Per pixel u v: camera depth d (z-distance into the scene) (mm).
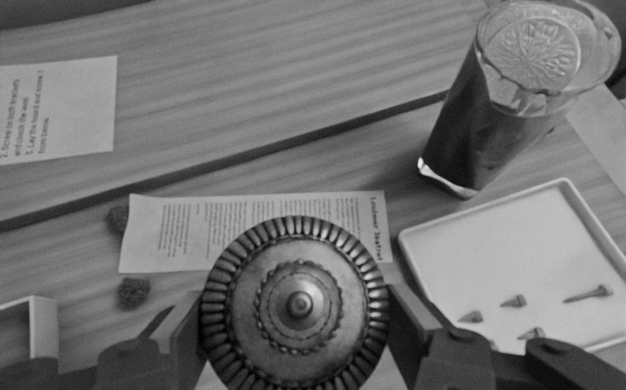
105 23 381
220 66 359
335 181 331
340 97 344
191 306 113
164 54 365
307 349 104
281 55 364
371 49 365
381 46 367
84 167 319
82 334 285
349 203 322
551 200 318
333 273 112
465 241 305
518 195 310
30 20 400
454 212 319
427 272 295
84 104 343
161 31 376
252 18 382
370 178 332
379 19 380
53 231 316
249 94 347
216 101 344
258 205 322
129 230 302
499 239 305
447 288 291
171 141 328
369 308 112
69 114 339
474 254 301
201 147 325
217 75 355
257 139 328
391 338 125
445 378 65
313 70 357
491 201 308
